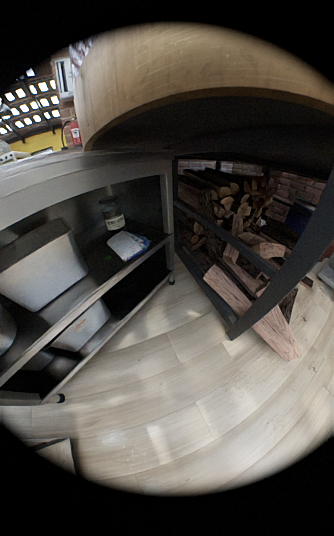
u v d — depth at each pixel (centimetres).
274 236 96.5
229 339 63.5
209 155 71.6
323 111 6.3
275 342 45.5
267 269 33.5
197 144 40.6
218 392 44.1
